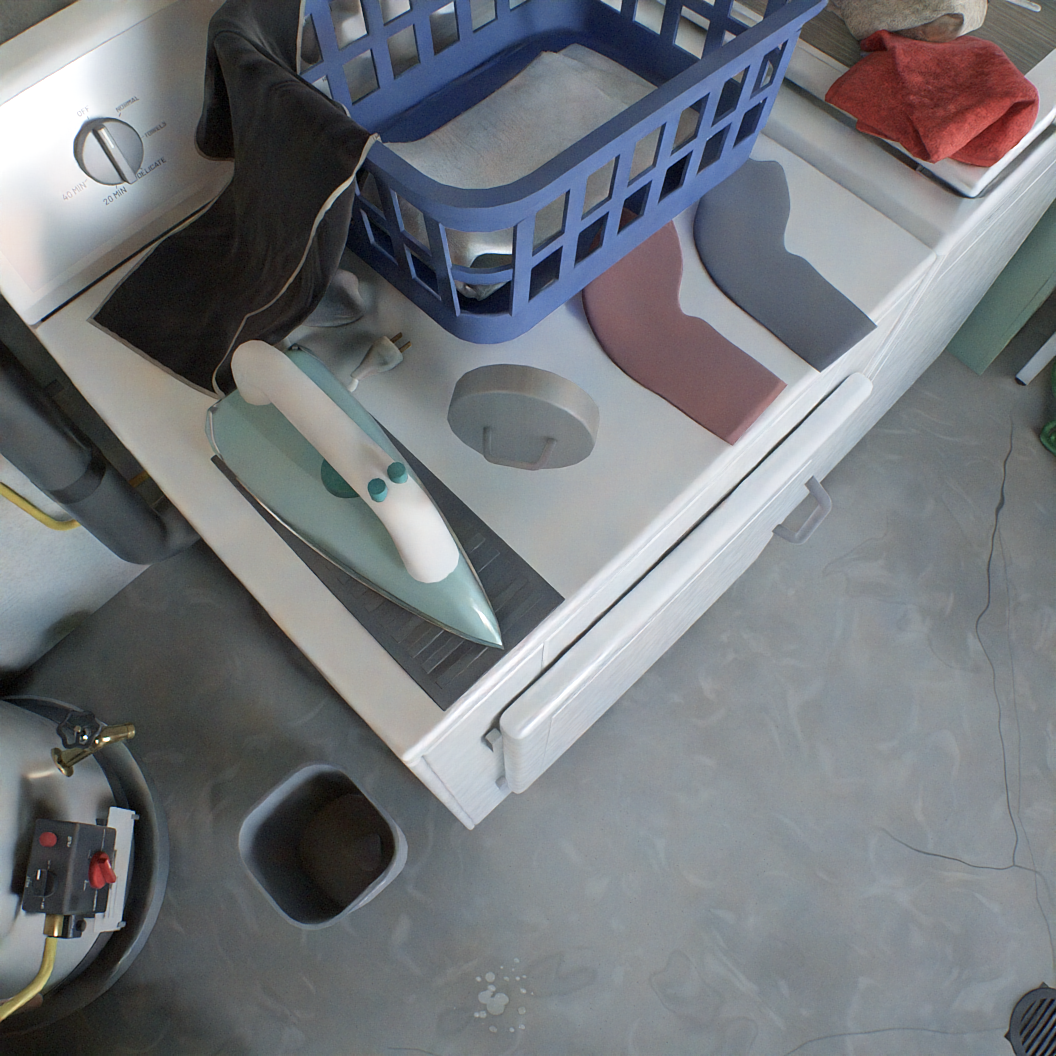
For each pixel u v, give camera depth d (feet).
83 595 5.058
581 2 2.871
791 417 2.597
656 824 4.744
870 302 2.492
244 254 2.501
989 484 5.569
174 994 4.381
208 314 2.475
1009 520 5.463
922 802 4.759
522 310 2.299
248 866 3.871
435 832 4.738
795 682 5.057
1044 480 5.580
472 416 2.075
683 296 2.499
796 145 2.823
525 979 4.423
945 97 2.623
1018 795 4.757
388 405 2.357
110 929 4.055
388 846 4.696
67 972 4.016
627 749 4.915
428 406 2.354
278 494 2.055
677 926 4.522
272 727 4.977
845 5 2.876
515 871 4.651
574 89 2.730
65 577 4.806
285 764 4.891
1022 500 5.520
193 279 2.521
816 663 5.101
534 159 2.603
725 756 4.890
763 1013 4.331
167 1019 4.328
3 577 4.394
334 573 2.154
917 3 2.734
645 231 2.507
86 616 5.230
